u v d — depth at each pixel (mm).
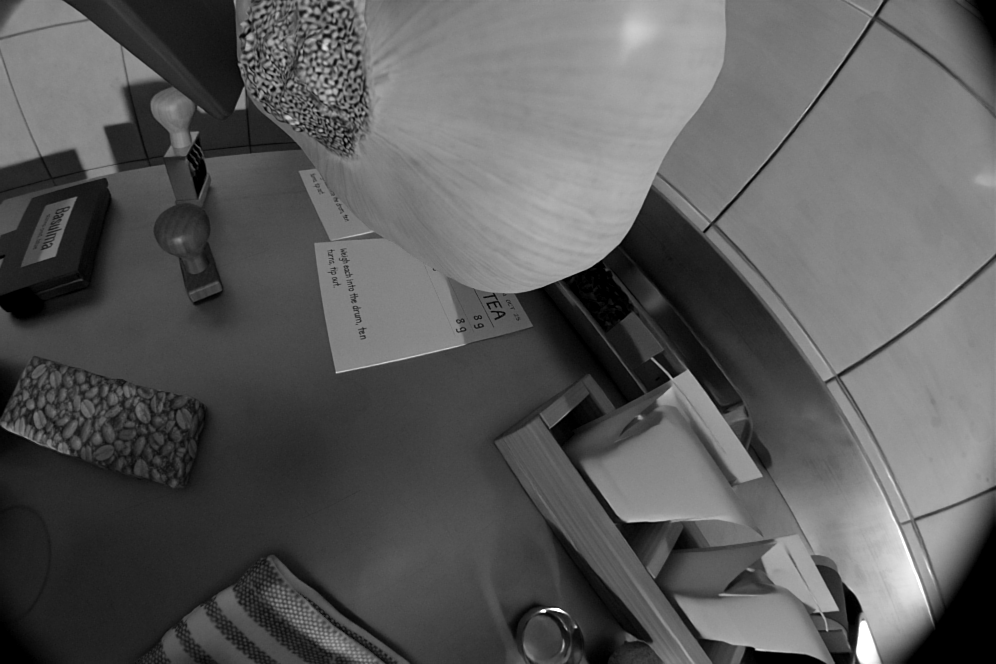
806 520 160
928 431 81
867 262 134
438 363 185
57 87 192
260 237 197
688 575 94
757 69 174
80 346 99
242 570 80
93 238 130
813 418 169
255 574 71
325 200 244
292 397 140
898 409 109
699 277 258
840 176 142
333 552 100
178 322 137
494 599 104
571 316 237
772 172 192
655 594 88
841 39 104
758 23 155
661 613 82
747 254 227
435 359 186
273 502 105
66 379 79
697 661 63
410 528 119
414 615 91
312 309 178
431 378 176
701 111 231
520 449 141
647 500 103
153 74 288
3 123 150
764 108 181
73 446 66
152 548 68
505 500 141
